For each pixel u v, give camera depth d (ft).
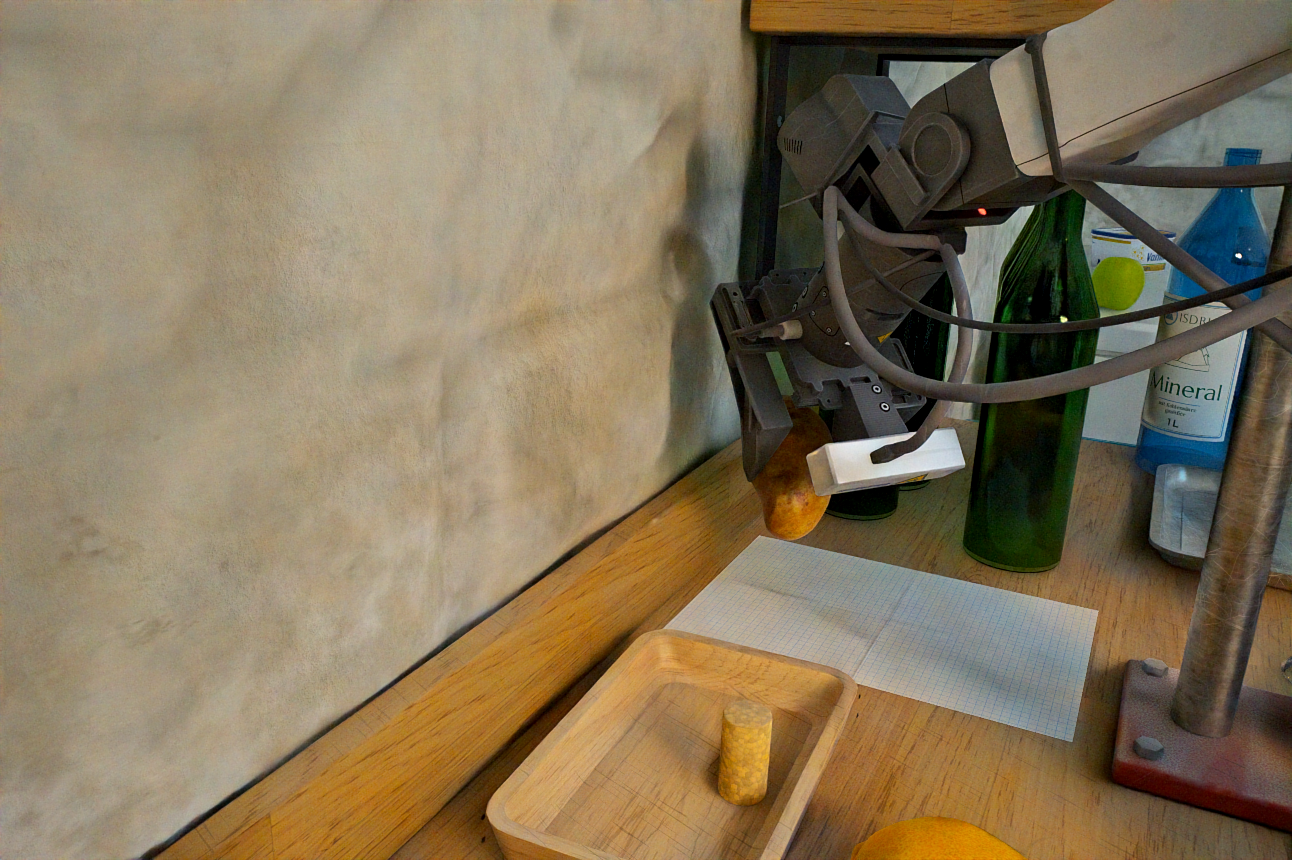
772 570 2.559
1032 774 1.821
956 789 1.774
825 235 1.737
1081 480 3.251
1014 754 1.875
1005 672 2.141
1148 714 1.917
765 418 2.059
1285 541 2.835
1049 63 1.508
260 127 1.273
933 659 2.180
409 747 1.563
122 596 1.196
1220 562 1.776
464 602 1.849
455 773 1.692
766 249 2.695
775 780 1.737
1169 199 9.195
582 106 1.897
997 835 1.666
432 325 1.617
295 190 1.330
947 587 2.504
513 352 1.828
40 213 1.029
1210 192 9.041
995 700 2.039
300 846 1.377
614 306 2.139
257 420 1.319
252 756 1.402
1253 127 8.775
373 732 1.482
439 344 1.651
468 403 1.743
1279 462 1.695
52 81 1.030
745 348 2.104
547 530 2.004
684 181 2.358
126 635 1.203
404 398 1.587
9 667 1.097
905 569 2.591
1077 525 2.903
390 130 1.448
